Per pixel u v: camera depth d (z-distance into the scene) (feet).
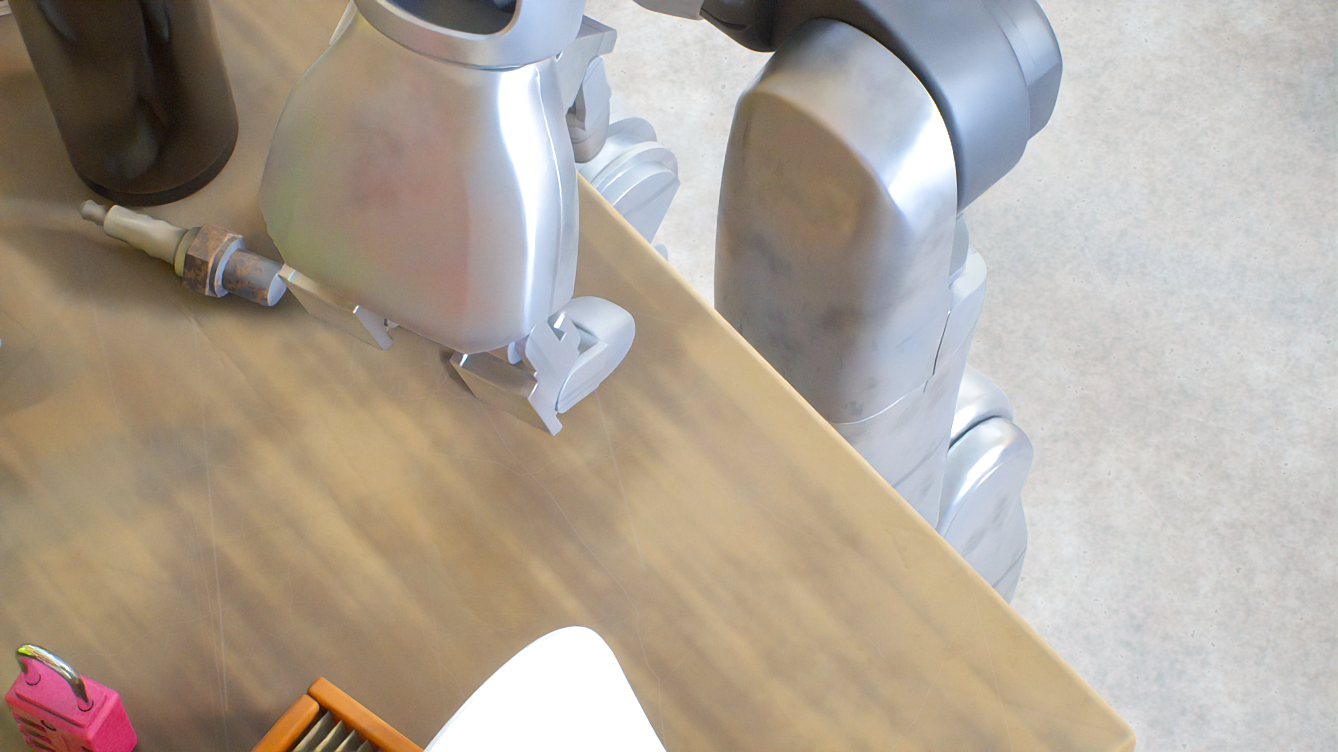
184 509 3.657
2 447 3.704
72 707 3.420
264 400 3.714
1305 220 7.109
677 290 3.750
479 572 3.604
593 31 3.324
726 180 4.713
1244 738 6.583
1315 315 7.004
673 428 3.671
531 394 3.293
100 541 3.645
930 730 3.494
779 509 3.620
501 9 3.047
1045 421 6.923
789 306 4.731
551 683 3.275
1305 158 7.179
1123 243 7.107
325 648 3.573
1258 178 7.162
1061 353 6.994
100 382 3.735
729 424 3.670
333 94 3.151
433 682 3.548
